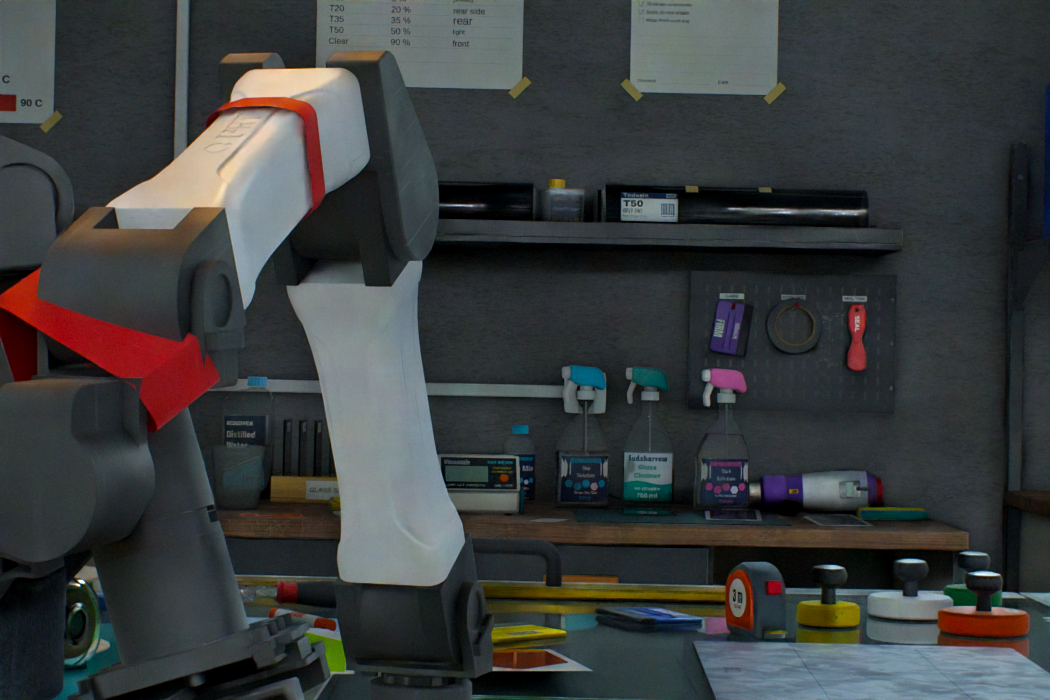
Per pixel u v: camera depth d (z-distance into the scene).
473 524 3.853
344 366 1.225
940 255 4.535
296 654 0.962
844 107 4.534
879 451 4.530
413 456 1.257
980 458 4.532
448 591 1.291
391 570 1.283
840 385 4.514
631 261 4.526
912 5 4.538
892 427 4.531
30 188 1.209
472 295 4.521
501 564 3.873
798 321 4.514
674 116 4.530
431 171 1.213
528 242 4.285
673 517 4.059
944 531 3.877
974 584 2.213
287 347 4.516
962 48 4.539
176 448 0.959
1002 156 4.538
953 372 4.533
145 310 0.942
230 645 0.936
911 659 1.992
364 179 1.175
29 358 0.980
